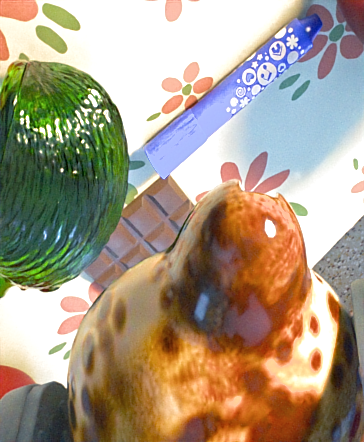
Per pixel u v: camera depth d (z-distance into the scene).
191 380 0.102
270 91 0.404
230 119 0.405
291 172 0.447
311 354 0.105
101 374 0.111
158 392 0.104
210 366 0.102
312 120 0.428
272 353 0.102
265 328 0.100
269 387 0.102
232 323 0.099
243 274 0.095
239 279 0.096
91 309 0.119
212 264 0.097
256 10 0.370
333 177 0.464
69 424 0.124
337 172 0.462
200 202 0.102
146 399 0.105
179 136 0.380
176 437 0.103
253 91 0.377
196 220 0.100
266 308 0.098
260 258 0.095
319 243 0.498
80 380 0.117
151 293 0.108
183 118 0.381
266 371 0.102
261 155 0.430
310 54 0.399
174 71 0.373
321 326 0.107
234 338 0.100
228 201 0.097
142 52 0.360
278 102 0.411
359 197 0.484
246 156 0.426
